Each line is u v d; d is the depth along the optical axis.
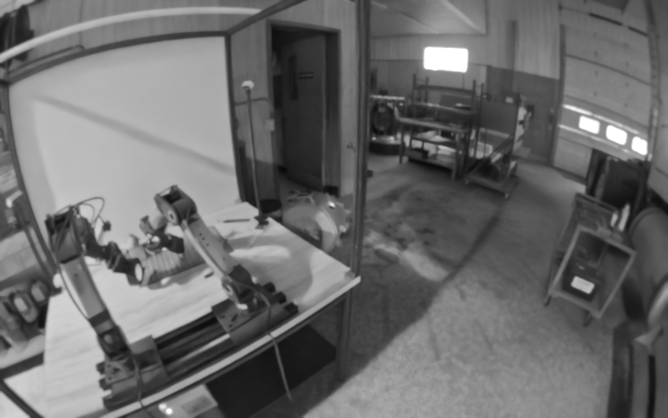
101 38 1.173
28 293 1.210
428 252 2.437
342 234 2.770
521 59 5.399
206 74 1.156
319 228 2.251
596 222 1.247
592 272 1.319
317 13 2.343
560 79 4.696
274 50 3.756
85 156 0.872
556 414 0.812
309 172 3.792
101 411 0.396
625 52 2.544
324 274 0.981
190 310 0.794
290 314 0.788
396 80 8.981
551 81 4.947
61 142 0.759
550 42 4.444
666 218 0.830
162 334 0.655
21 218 0.569
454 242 2.570
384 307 1.845
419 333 1.604
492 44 5.875
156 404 0.519
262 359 1.220
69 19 0.894
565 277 1.513
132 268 0.776
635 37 1.997
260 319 0.737
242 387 1.062
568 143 5.155
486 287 1.932
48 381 0.391
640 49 2.035
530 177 4.638
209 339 0.682
